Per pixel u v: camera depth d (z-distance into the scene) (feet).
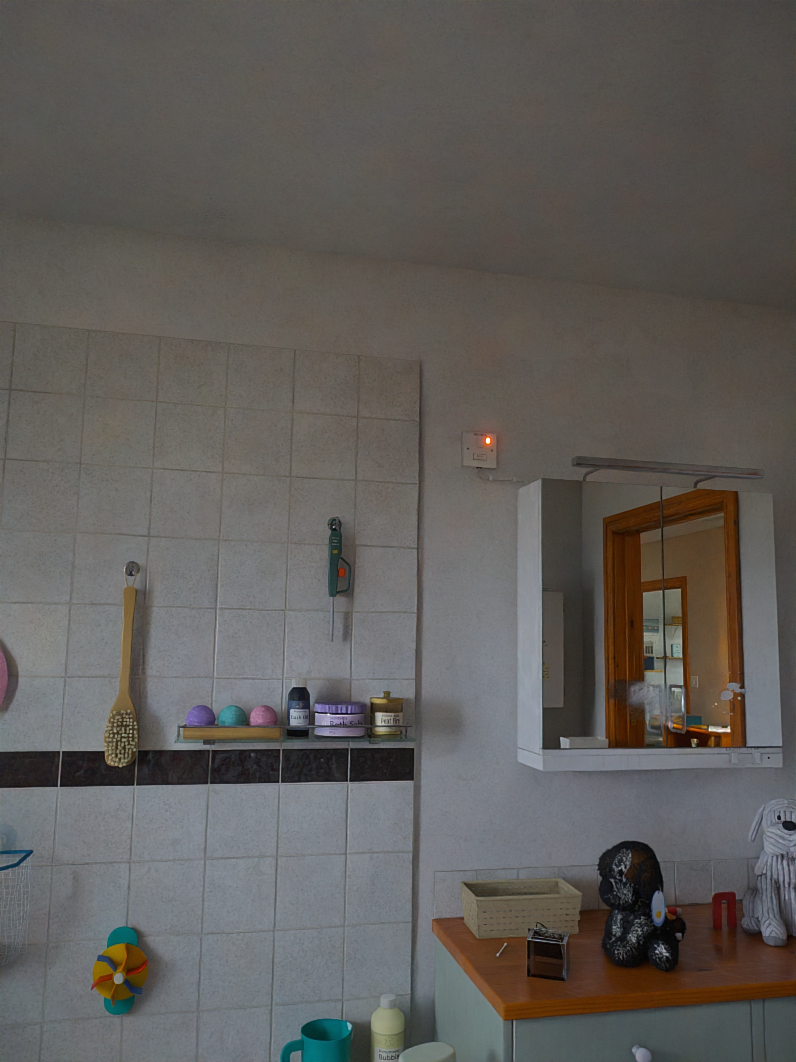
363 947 6.025
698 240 6.323
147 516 6.041
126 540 5.990
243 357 6.340
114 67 4.531
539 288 7.012
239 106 4.841
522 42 4.286
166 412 6.162
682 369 7.229
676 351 7.237
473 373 6.787
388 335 6.662
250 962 5.842
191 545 6.090
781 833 5.791
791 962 5.443
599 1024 4.880
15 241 6.101
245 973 5.826
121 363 6.132
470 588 6.566
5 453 5.883
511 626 6.604
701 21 4.120
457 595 6.535
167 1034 5.671
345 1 4.035
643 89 4.629
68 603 5.859
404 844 6.180
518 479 6.742
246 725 5.635
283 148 5.245
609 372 7.067
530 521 6.438
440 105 4.799
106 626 5.892
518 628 6.578
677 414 7.166
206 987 5.760
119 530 5.986
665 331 7.236
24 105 4.869
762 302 7.425
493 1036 4.886
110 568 5.944
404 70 4.512
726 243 6.362
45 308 6.093
